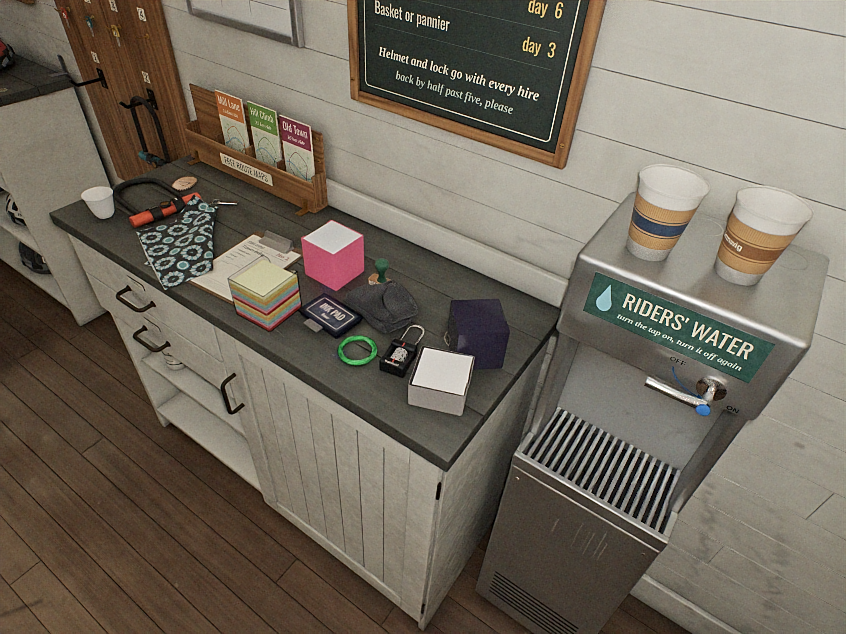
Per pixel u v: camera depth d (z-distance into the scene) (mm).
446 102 1075
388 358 1006
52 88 1846
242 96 1440
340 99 1247
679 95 843
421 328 1087
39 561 1602
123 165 2001
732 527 1258
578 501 1045
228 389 1322
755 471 1138
